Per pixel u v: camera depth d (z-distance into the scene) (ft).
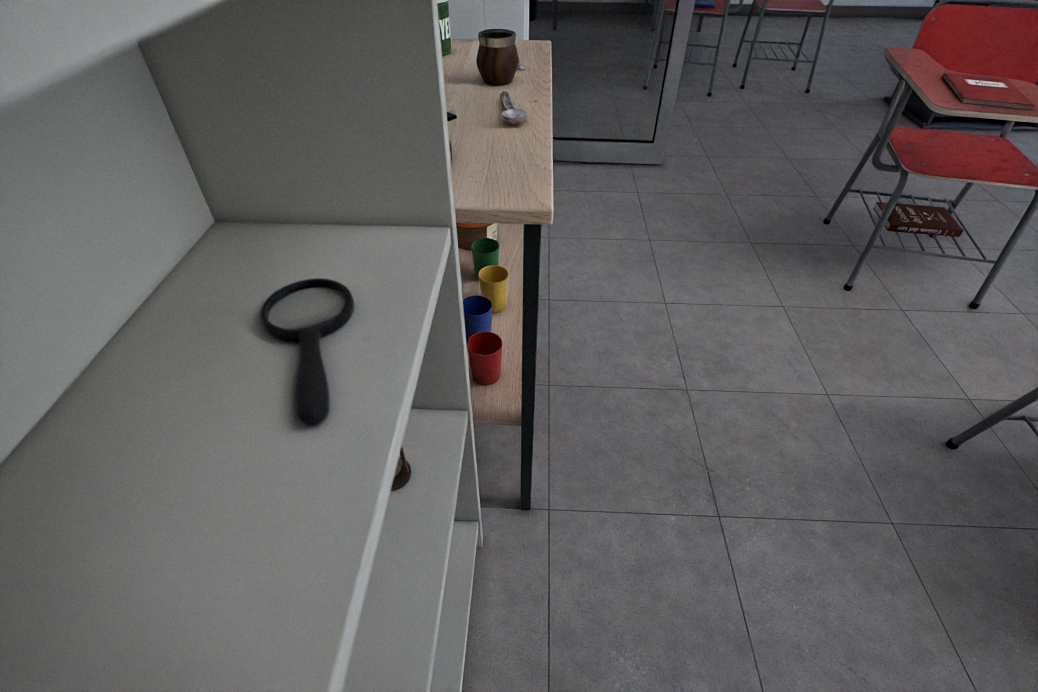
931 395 5.043
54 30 0.373
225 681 0.962
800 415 4.864
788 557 3.896
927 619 3.584
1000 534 4.027
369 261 1.929
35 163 1.366
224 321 1.686
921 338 5.624
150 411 1.419
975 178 5.178
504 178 2.551
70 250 1.477
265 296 1.779
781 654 3.429
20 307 1.338
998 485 4.335
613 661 3.398
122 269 1.666
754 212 7.538
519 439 4.663
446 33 3.928
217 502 1.224
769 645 3.467
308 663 0.984
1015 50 5.448
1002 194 7.946
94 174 1.549
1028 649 3.450
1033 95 4.505
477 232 4.843
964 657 3.416
